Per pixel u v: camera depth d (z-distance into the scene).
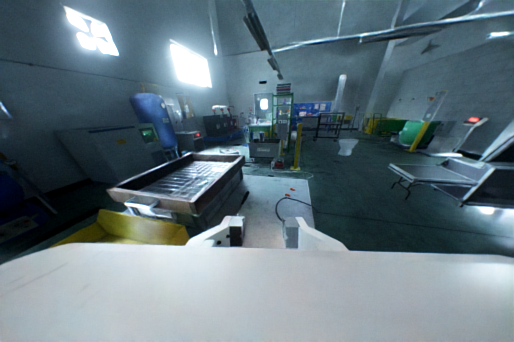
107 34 2.555
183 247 0.061
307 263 0.050
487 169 1.341
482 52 2.787
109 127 2.050
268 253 0.056
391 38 2.567
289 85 2.990
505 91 2.432
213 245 0.073
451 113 3.241
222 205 0.578
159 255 0.056
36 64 1.852
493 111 2.557
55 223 1.594
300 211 0.544
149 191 0.519
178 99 4.160
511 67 2.388
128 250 0.059
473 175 1.439
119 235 0.459
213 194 0.463
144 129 2.453
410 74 4.531
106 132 1.959
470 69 2.957
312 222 0.490
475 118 2.644
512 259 0.051
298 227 0.090
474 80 2.873
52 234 1.446
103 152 1.947
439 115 3.506
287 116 3.097
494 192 1.586
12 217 1.376
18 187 1.447
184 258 0.054
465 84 3.021
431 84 3.789
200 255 0.055
